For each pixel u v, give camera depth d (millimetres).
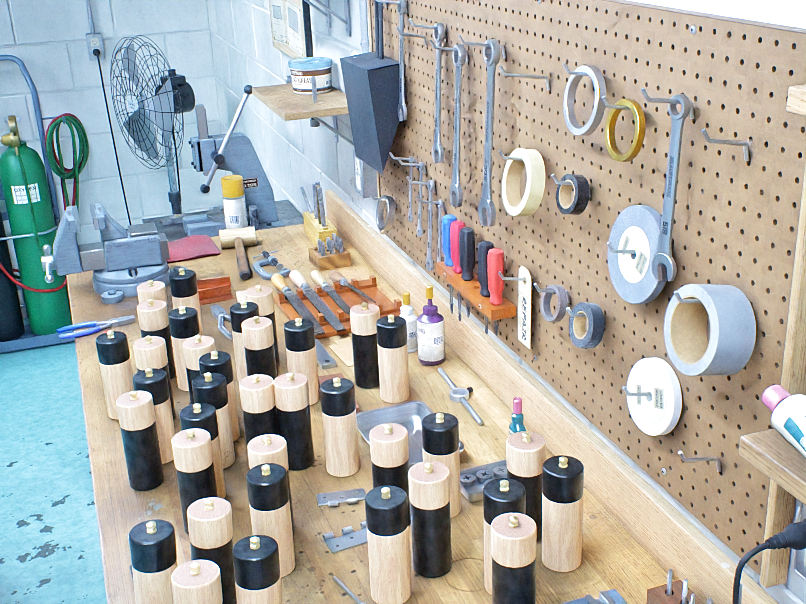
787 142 1016
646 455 1385
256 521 1388
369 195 2438
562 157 1476
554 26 1436
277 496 1372
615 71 1301
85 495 3297
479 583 1392
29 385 4060
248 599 1224
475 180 1805
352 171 2672
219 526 1294
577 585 1380
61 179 4361
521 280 1634
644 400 1320
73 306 2398
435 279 2098
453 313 2045
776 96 1021
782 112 1016
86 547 3034
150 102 4040
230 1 3947
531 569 1252
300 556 1464
